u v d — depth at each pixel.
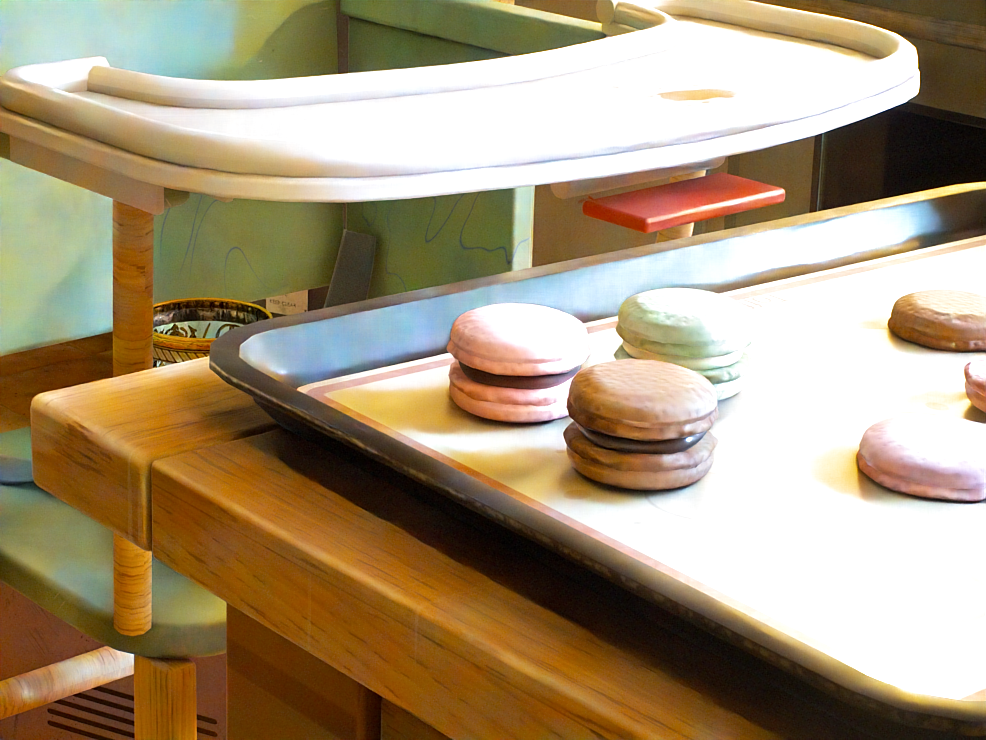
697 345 0.663
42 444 0.679
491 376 0.646
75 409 0.669
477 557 0.573
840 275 0.817
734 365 0.674
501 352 0.641
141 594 0.993
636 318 0.670
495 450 0.631
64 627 1.801
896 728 0.473
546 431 0.647
